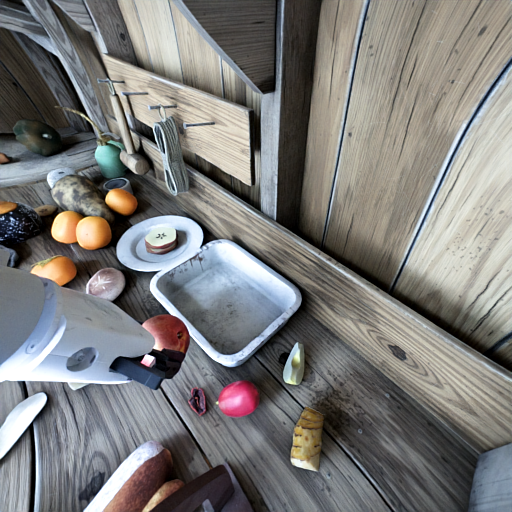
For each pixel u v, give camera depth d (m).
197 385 0.449
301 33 0.347
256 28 0.315
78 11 0.669
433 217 0.362
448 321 0.415
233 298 0.564
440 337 0.343
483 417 0.357
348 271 0.418
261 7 0.308
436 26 0.285
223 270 0.619
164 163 0.595
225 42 0.300
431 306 0.425
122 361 0.256
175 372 0.334
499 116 0.278
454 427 0.399
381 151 0.373
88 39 0.917
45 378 0.215
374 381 0.453
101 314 0.261
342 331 0.488
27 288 0.205
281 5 0.316
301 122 0.426
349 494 0.359
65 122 1.270
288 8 0.321
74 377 0.228
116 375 0.258
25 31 0.799
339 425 0.408
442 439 0.400
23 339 0.199
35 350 0.207
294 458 0.358
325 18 0.350
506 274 0.332
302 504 0.352
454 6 0.275
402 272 0.436
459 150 0.308
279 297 0.548
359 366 0.470
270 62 0.348
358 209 0.443
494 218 0.314
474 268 0.354
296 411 0.422
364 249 0.471
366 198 0.423
